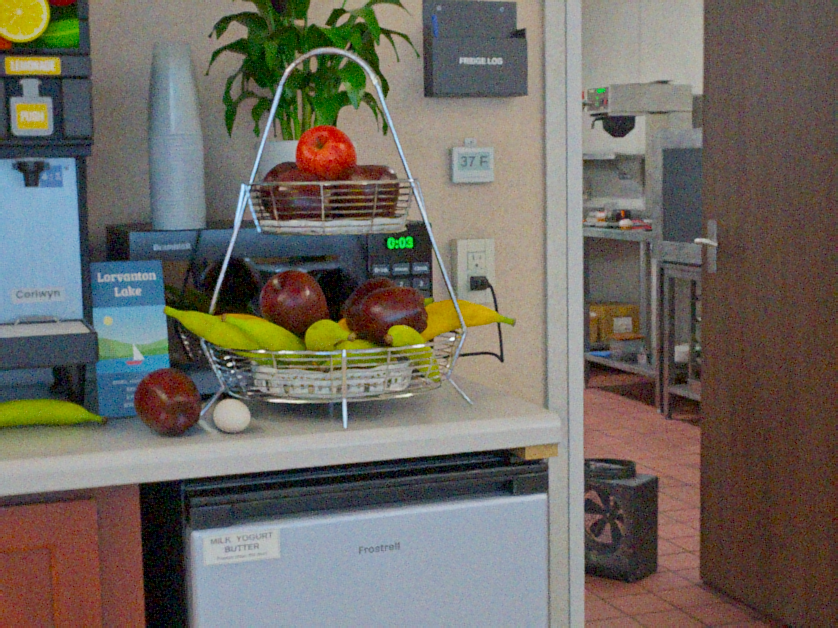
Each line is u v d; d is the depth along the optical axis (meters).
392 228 1.792
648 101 7.148
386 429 1.749
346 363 1.780
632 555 3.981
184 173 1.927
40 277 1.824
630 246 8.138
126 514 1.706
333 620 1.774
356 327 1.891
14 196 1.802
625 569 4.002
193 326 1.785
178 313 1.802
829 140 3.301
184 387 1.708
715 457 3.880
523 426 1.804
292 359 1.731
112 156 2.205
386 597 1.795
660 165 6.333
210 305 1.831
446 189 2.403
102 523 1.697
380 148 2.355
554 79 2.437
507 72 2.365
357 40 1.998
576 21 2.438
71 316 1.843
